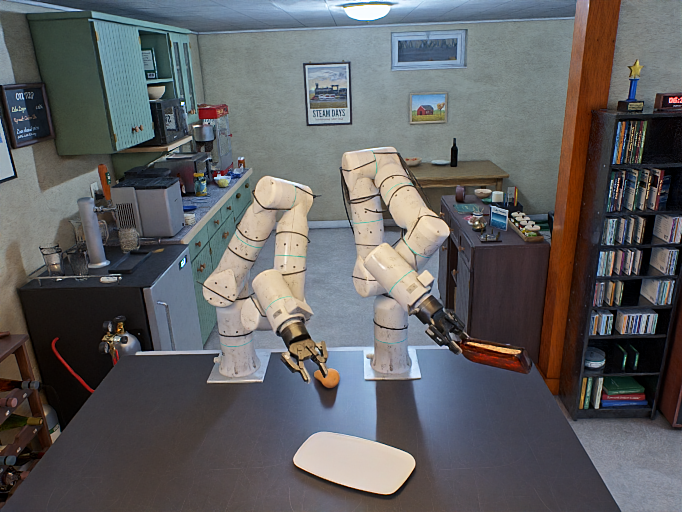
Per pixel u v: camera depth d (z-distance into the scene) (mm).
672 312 2600
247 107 5850
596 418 2848
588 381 2760
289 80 5742
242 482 1484
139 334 2582
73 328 2593
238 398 1860
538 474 1472
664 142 2550
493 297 3060
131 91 3131
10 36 2552
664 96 2343
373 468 1505
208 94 5811
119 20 2972
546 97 5748
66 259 2895
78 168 3143
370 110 5834
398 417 1729
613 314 2871
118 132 2945
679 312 2652
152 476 1519
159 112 3465
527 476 1466
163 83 3909
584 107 2509
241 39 5609
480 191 3985
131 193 3023
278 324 1502
